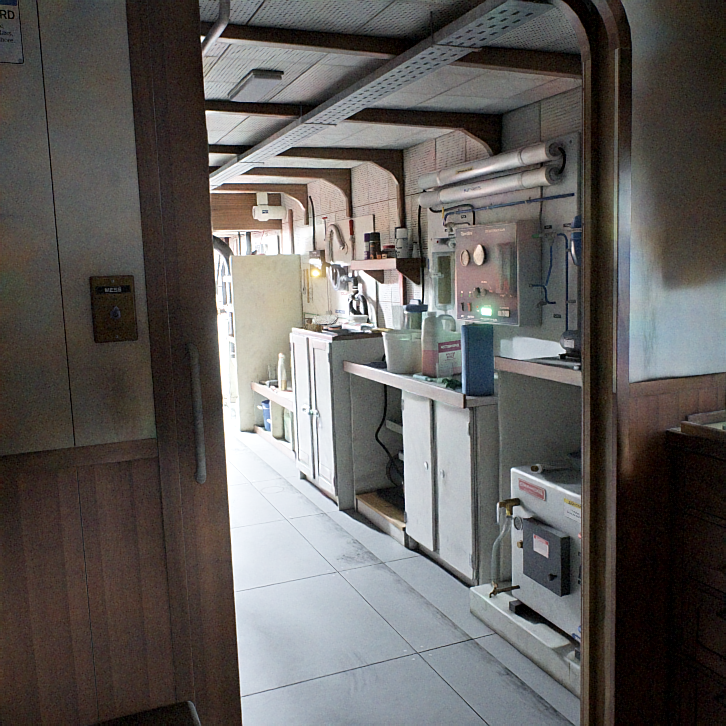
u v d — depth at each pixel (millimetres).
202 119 1350
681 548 1803
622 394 1723
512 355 3408
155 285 1305
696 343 1798
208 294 1387
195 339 1387
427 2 1885
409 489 3414
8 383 1237
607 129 1704
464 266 3505
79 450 1287
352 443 4020
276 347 6196
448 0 1876
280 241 6686
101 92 1244
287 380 6170
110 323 1271
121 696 1363
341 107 2704
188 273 1370
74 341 1269
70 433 1282
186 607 1387
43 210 1229
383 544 3575
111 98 1251
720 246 1794
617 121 1645
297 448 4655
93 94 1239
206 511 1429
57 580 1299
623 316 1700
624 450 1743
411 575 3208
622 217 1670
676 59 1686
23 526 1269
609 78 1656
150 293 1304
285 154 4042
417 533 3373
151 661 1377
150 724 522
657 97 1677
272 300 6141
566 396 2898
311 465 4419
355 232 5021
